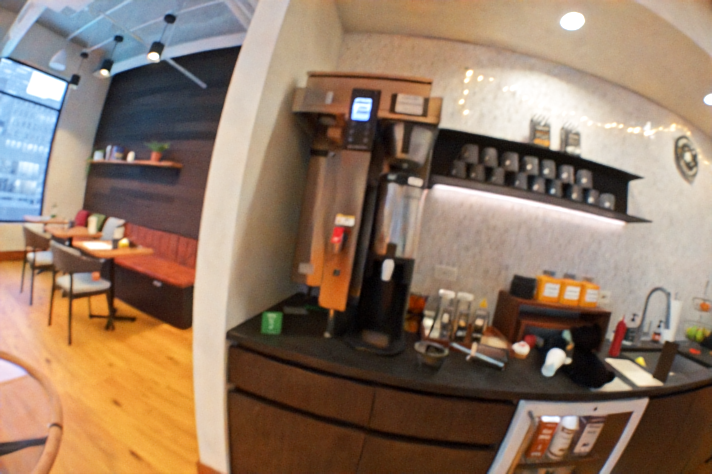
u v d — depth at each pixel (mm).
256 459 830
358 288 1160
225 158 815
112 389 1194
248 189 848
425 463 726
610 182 1177
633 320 1056
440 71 1352
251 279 957
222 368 819
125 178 3183
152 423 1088
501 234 1302
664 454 514
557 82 1232
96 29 2233
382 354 850
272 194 1019
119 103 3273
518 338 1005
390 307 1090
